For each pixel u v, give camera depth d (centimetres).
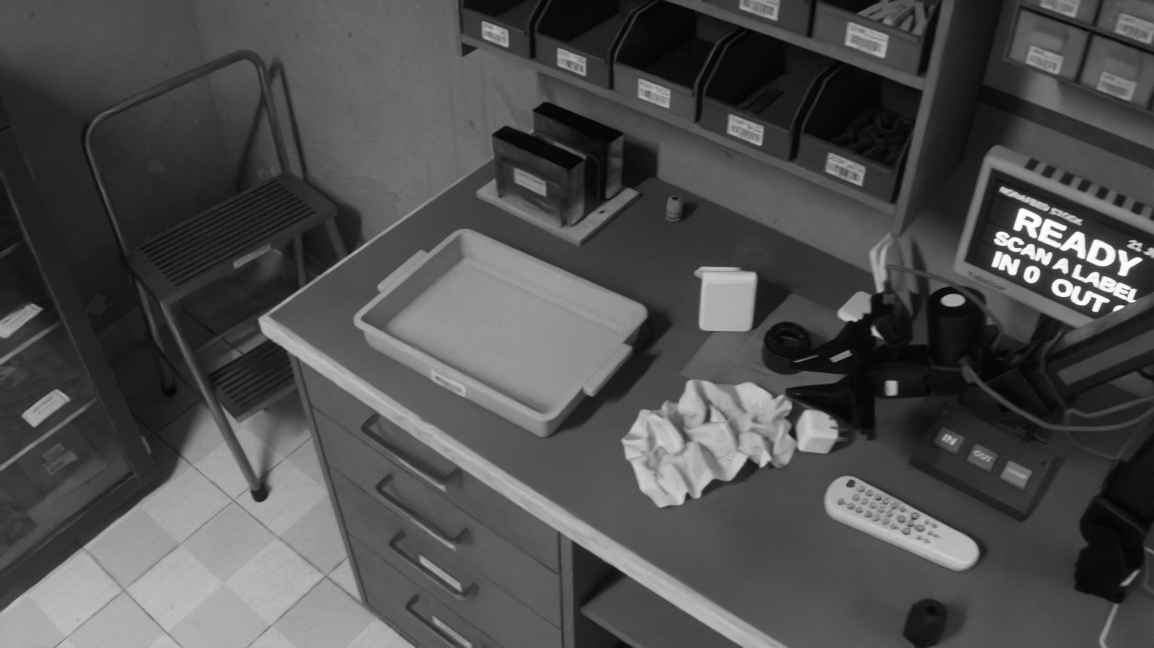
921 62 102.4
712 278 131.4
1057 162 118.9
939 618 98.3
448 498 136.8
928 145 109.5
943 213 133.5
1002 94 118.8
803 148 117.3
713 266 145.8
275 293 268.6
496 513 130.0
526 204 153.4
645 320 137.5
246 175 254.6
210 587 201.6
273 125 216.3
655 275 144.4
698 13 138.4
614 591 134.9
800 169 119.2
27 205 164.3
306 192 220.4
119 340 248.9
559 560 126.6
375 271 144.9
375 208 223.3
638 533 112.2
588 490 116.6
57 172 215.7
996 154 106.6
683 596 106.8
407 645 193.1
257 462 226.3
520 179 150.8
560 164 148.9
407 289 137.2
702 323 134.4
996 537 111.1
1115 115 110.9
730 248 148.8
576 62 132.3
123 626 194.0
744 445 120.4
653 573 108.7
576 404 124.9
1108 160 114.4
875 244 143.7
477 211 155.3
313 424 153.4
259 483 217.2
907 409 125.6
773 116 126.5
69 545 207.9
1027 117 118.3
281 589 201.8
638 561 109.9
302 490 220.7
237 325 244.3
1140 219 98.9
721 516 113.9
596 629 143.0
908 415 124.9
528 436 122.6
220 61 199.8
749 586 107.1
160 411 237.2
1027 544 110.2
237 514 215.5
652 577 108.6
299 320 137.4
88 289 235.7
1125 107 109.6
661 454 119.6
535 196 150.9
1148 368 125.4
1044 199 104.4
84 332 185.2
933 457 117.6
